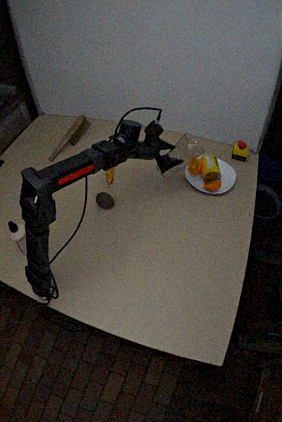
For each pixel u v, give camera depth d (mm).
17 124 1395
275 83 830
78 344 1344
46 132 1303
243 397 1113
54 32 919
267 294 1475
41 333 1374
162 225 937
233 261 845
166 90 1059
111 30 865
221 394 1141
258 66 802
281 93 1425
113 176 1082
